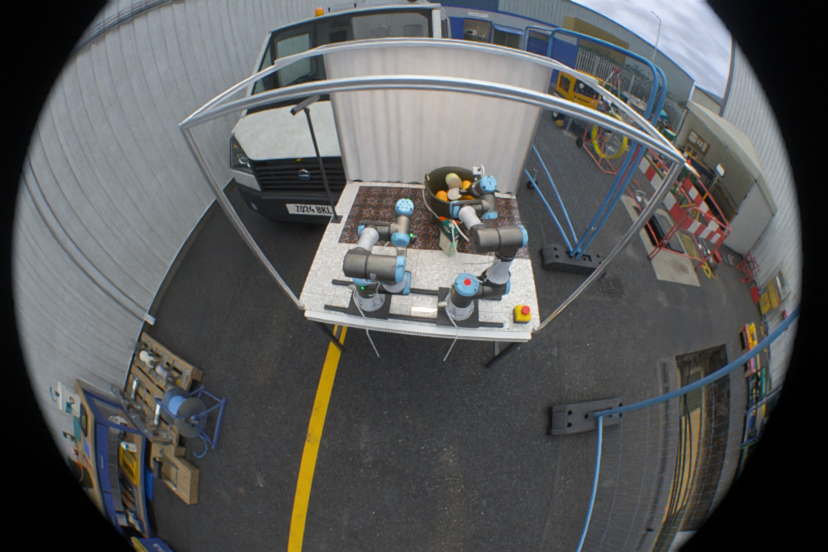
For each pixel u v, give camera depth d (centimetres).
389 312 106.6
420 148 136.5
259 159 160.4
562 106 28.3
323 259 123.4
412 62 95.2
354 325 106.3
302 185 180.5
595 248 226.2
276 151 158.5
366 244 77.0
